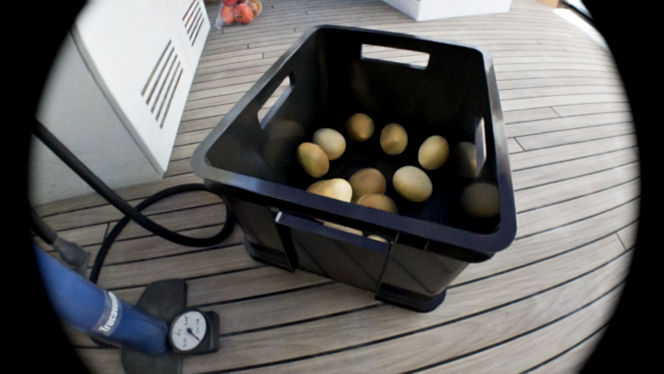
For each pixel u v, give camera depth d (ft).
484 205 0.962
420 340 1.274
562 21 4.217
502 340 1.247
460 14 3.961
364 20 3.803
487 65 1.380
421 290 1.183
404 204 1.766
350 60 1.840
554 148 2.091
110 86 1.353
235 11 3.665
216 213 1.766
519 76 2.814
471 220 1.072
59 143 0.873
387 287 1.281
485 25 3.758
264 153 1.446
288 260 1.321
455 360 1.207
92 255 1.571
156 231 1.287
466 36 3.465
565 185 1.846
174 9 2.388
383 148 1.957
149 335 1.052
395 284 1.221
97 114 1.436
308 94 1.855
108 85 1.339
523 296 1.376
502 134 1.028
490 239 0.749
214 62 3.107
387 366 1.208
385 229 0.870
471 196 1.150
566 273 1.437
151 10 1.901
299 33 3.544
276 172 1.649
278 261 1.428
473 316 1.331
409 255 0.971
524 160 2.009
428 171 1.940
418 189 1.633
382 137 1.941
